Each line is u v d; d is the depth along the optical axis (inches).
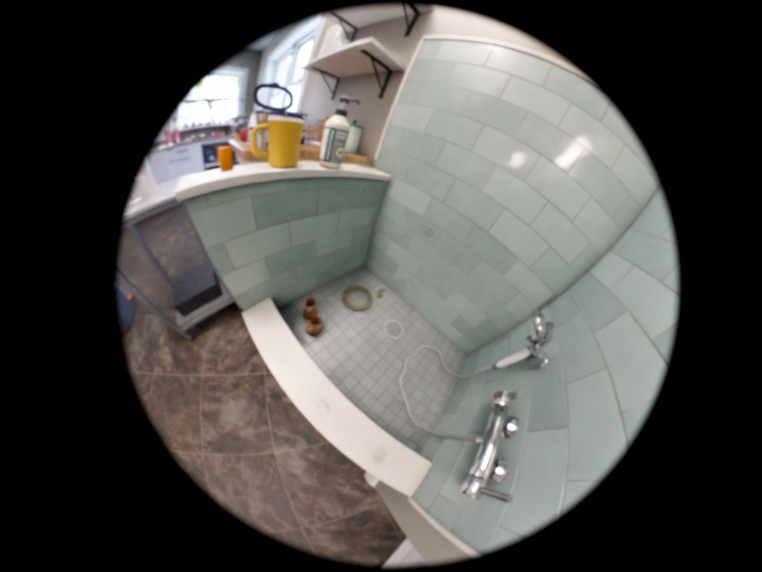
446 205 20.12
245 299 15.35
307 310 22.79
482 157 14.10
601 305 7.74
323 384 15.06
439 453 12.67
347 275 33.61
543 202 12.32
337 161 14.02
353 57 8.71
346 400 14.80
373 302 31.35
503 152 12.30
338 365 20.84
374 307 30.61
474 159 14.75
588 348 7.21
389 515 11.03
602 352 5.66
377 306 31.04
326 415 12.83
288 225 15.21
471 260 21.69
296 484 11.21
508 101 8.27
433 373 25.20
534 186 12.16
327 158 13.19
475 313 25.10
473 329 26.73
